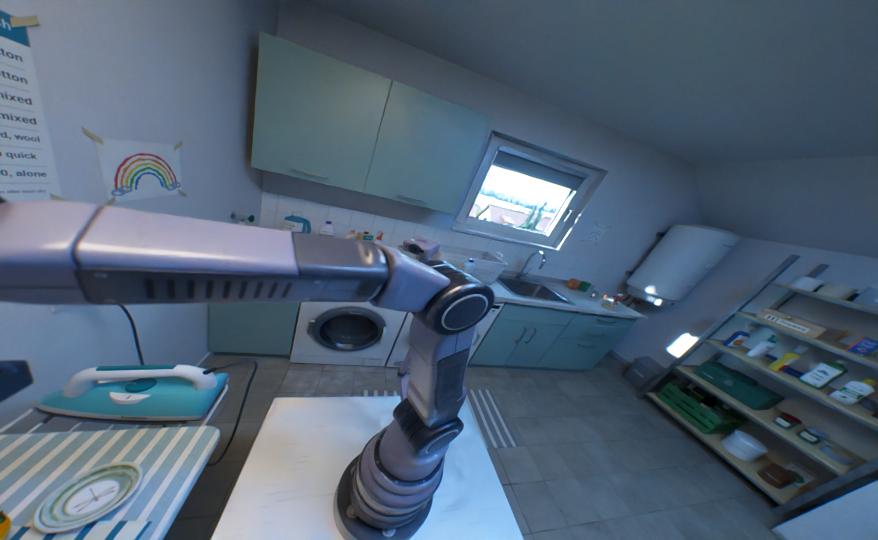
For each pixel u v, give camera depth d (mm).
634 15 873
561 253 2325
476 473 675
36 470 406
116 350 880
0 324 560
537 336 1994
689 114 1394
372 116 1280
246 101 1207
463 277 250
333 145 1312
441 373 318
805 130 1273
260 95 1163
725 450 1761
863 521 1151
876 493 1141
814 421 1672
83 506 377
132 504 396
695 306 2397
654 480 1513
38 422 695
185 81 848
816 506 1569
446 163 1456
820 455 1421
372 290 189
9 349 588
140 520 382
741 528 1362
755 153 1652
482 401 1775
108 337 834
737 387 1803
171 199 930
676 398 2065
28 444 434
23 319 598
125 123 698
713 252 2047
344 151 1334
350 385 1637
